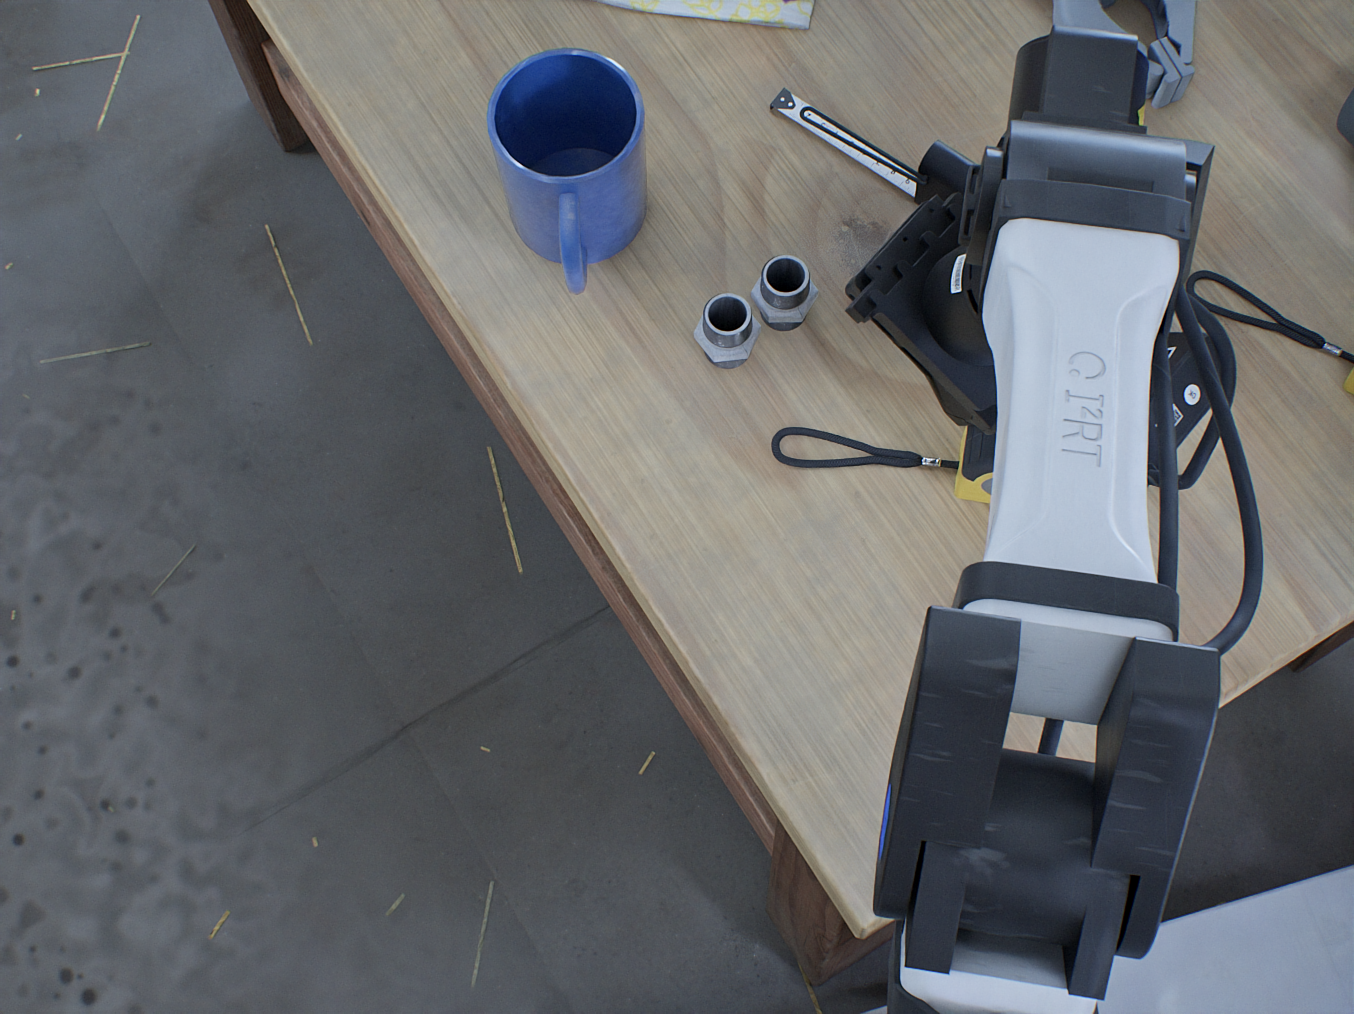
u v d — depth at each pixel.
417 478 1.929
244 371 1.978
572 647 1.860
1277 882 1.760
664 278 1.040
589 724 1.831
